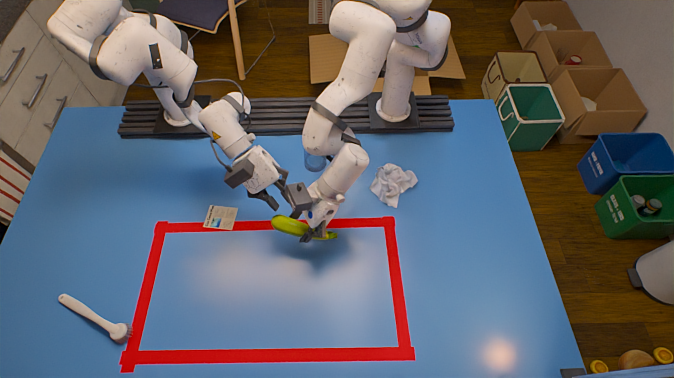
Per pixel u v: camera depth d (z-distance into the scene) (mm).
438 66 1075
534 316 1016
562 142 2359
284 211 1169
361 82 793
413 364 949
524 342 981
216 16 2233
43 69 1732
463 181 1238
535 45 2612
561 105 2301
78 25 753
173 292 1033
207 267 1071
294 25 2940
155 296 1026
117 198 1183
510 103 2171
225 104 903
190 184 1214
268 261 1084
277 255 1094
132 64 771
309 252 1100
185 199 1185
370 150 1298
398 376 935
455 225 1154
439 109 1355
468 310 1021
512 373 942
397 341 977
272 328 988
